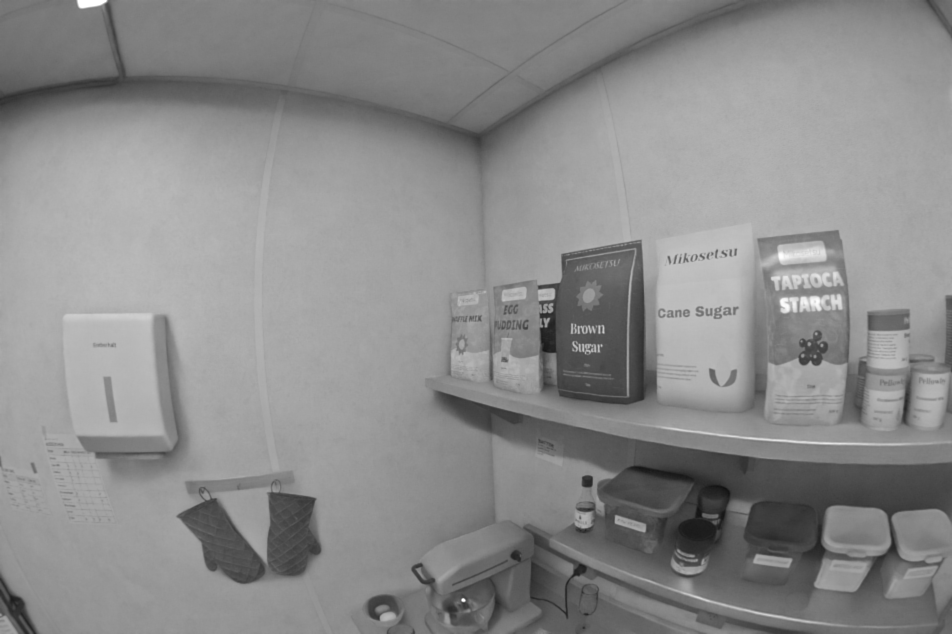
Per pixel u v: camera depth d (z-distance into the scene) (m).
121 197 0.511
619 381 0.617
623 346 0.614
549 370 0.865
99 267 0.477
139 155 0.534
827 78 0.345
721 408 0.472
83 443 0.348
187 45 0.469
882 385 0.223
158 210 0.594
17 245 0.253
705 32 0.553
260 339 0.784
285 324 0.834
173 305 0.630
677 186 0.698
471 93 0.995
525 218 1.114
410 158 1.104
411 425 1.060
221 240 0.721
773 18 0.396
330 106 0.915
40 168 0.284
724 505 0.504
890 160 0.275
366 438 0.959
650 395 0.659
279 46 0.620
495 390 0.839
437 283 1.155
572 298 0.713
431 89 0.957
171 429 0.554
